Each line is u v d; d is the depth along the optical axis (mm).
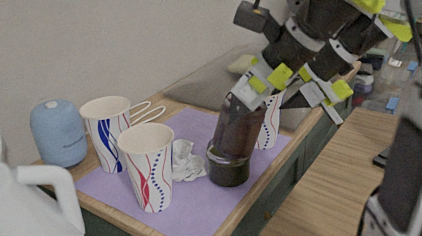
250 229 701
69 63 794
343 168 686
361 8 433
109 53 879
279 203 815
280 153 737
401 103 1993
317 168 688
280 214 587
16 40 692
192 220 584
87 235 725
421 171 251
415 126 255
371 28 561
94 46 838
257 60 506
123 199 633
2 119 705
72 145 693
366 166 689
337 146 750
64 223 384
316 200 613
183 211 603
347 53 598
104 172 706
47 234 352
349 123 828
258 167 698
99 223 672
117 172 702
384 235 299
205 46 1222
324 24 442
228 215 591
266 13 477
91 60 840
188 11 1100
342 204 604
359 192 628
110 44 876
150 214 600
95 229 693
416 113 256
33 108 683
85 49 820
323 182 652
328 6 431
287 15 1758
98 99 696
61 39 766
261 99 456
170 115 900
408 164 262
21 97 725
